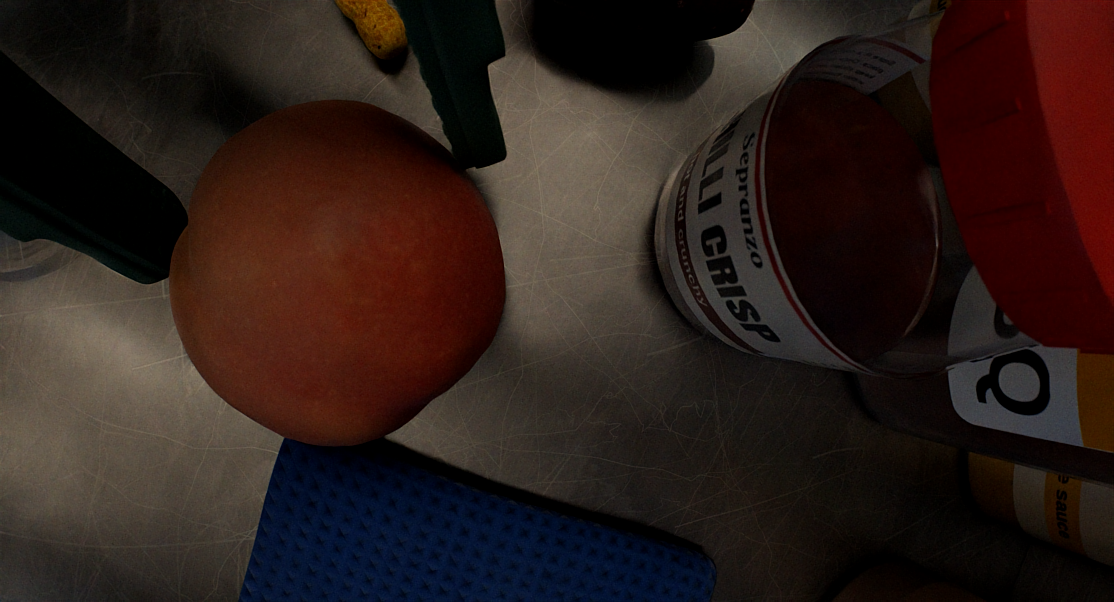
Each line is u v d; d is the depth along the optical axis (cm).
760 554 16.2
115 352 12.8
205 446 13.1
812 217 12.1
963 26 5.5
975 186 5.3
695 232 12.6
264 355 7.7
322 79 15.1
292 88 14.9
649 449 15.8
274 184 7.6
